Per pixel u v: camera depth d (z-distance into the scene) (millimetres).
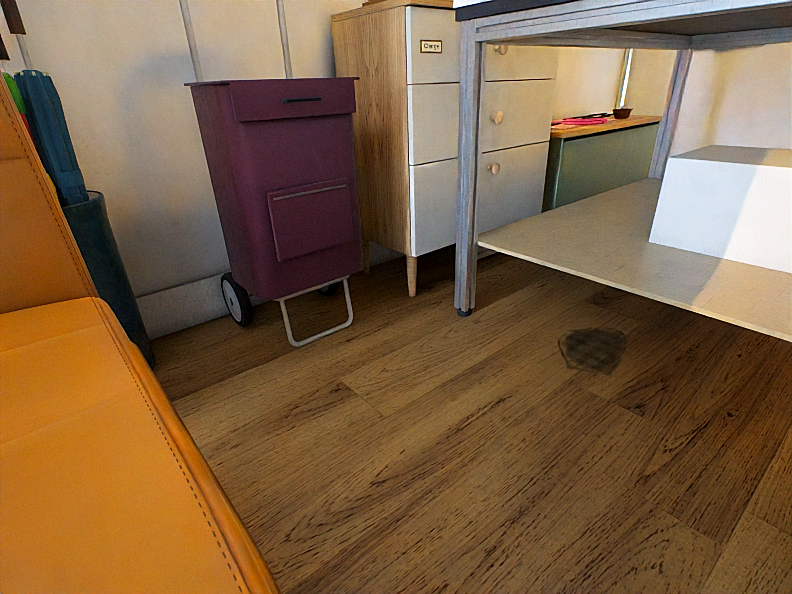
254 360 1155
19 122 359
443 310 1370
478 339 1208
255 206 983
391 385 1038
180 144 1169
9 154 352
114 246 985
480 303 1404
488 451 842
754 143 2156
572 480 774
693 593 599
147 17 1038
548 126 1571
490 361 1112
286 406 983
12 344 329
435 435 885
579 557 649
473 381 1040
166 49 1082
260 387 1049
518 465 809
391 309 1389
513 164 1512
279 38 1244
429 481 783
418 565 647
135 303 1061
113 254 977
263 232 1014
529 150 1545
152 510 204
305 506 746
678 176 1081
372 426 915
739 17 1151
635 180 2197
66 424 253
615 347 1147
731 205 1015
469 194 1153
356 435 893
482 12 947
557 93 2160
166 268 1248
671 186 1100
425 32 1108
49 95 812
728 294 889
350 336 1248
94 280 937
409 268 1417
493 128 1387
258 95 896
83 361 310
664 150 1852
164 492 213
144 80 1074
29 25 917
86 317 372
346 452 853
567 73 2160
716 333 1192
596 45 1294
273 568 651
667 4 707
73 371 299
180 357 1181
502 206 1549
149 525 199
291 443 880
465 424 910
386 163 1310
